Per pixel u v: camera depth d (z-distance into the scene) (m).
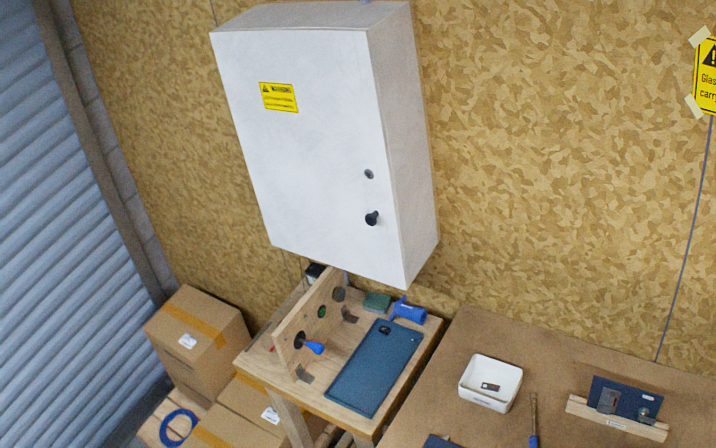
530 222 1.129
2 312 1.701
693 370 1.037
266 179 1.286
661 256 0.956
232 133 1.582
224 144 1.638
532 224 1.129
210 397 2.070
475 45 0.969
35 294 1.825
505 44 0.929
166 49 1.537
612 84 0.838
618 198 0.957
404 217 1.131
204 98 1.565
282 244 1.407
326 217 1.233
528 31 0.885
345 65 0.946
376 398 1.250
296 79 1.037
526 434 1.064
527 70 0.932
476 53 0.978
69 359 2.010
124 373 2.281
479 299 1.364
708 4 0.634
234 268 2.068
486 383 1.183
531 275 1.211
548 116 0.960
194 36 1.427
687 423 0.948
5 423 1.748
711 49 0.671
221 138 1.630
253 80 1.111
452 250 1.323
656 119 0.816
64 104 1.782
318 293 1.343
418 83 1.068
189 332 2.042
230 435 1.884
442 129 1.134
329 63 0.965
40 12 1.571
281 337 1.251
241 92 1.156
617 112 0.861
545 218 1.098
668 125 0.805
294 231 1.340
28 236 1.759
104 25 1.667
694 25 0.673
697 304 0.948
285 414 1.536
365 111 0.983
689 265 0.918
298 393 1.309
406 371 1.294
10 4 1.469
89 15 1.691
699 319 0.962
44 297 1.870
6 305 1.713
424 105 1.108
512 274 1.246
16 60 1.566
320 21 0.975
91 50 1.816
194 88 1.566
